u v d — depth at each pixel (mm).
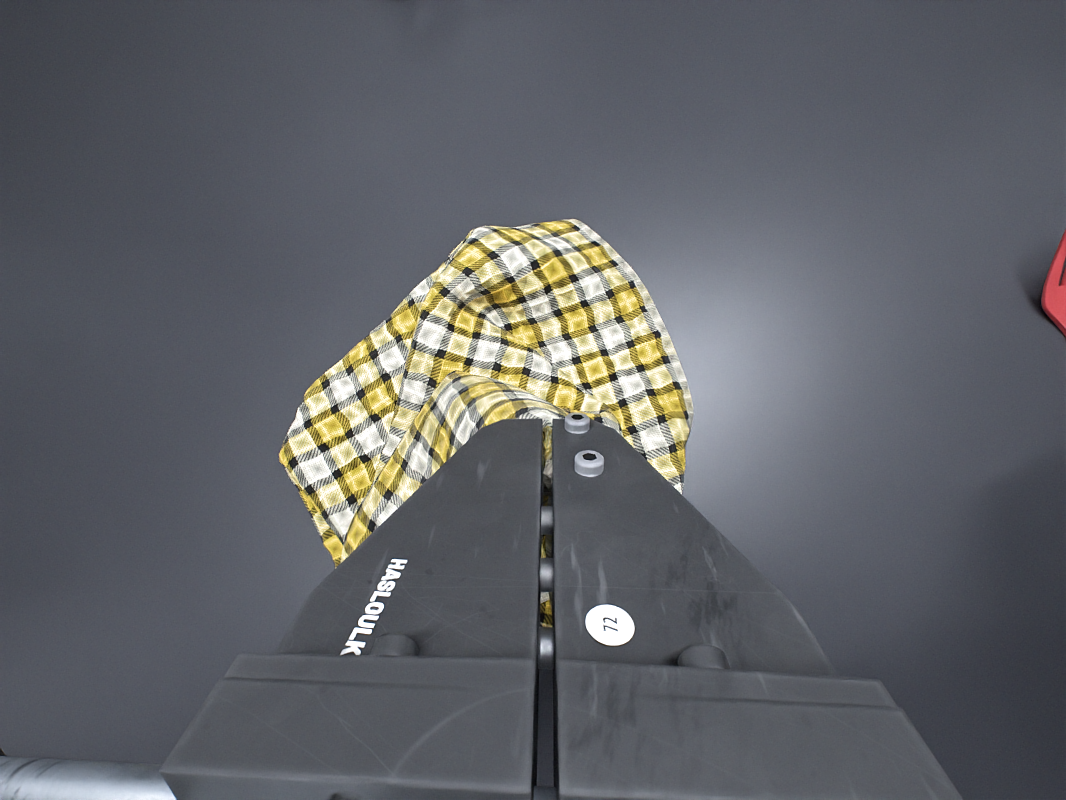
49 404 266
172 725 220
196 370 261
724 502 218
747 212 250
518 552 77
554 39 288
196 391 258
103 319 275
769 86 266
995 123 247
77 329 275
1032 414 214
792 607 67
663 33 281
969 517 207
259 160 290
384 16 306
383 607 68
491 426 117
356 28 306
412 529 83
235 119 299
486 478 97
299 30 311
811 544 211
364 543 80
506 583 71
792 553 211
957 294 229
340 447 226
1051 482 207
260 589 230
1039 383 216
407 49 298
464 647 62
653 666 52
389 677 51
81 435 259
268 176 286
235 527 239
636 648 61
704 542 79
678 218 253
